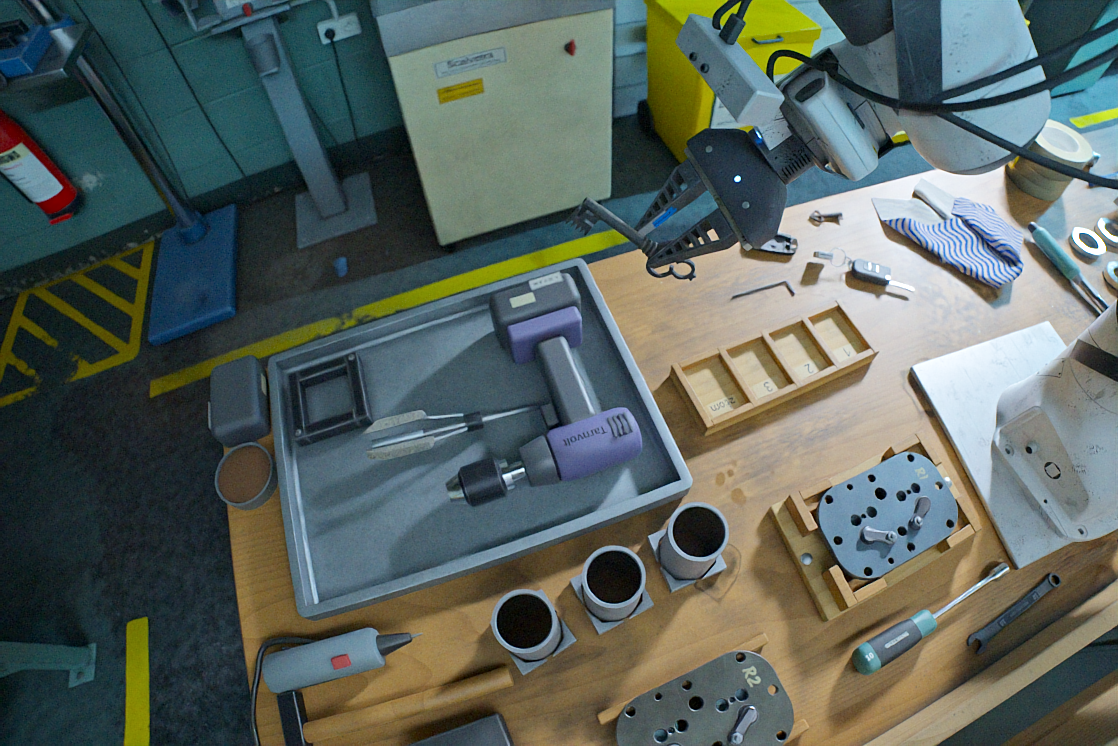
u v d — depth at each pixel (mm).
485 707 531
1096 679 622
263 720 515
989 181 945
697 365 730
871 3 263
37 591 1369
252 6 1396
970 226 850
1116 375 485
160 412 1703
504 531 631
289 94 1696
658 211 490
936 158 328
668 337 770
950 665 525
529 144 1762
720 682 520
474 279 1958
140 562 1425
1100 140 1032
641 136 2362
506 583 603
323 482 665
